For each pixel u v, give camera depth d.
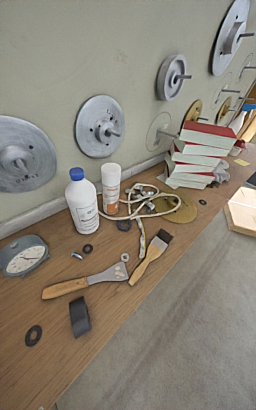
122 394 0.813
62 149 0.384
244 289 1.237
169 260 0.443
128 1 0.291
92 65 0.315
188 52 0.472
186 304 1.136
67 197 0.369
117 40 0.318
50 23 0.240
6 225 0.395
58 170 0.413
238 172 0.846
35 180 0.369
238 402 0.816
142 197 0.599
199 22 0.431
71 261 0.424
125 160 0.590
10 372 0.271
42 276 0.391
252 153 1.051
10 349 0.292
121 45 0.329
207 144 0.548
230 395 0.832
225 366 0.912
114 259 0.436
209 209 0.612
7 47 0.225
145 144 0.616
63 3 0.236
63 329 0.318
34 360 0.284
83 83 0.324
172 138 0.739
